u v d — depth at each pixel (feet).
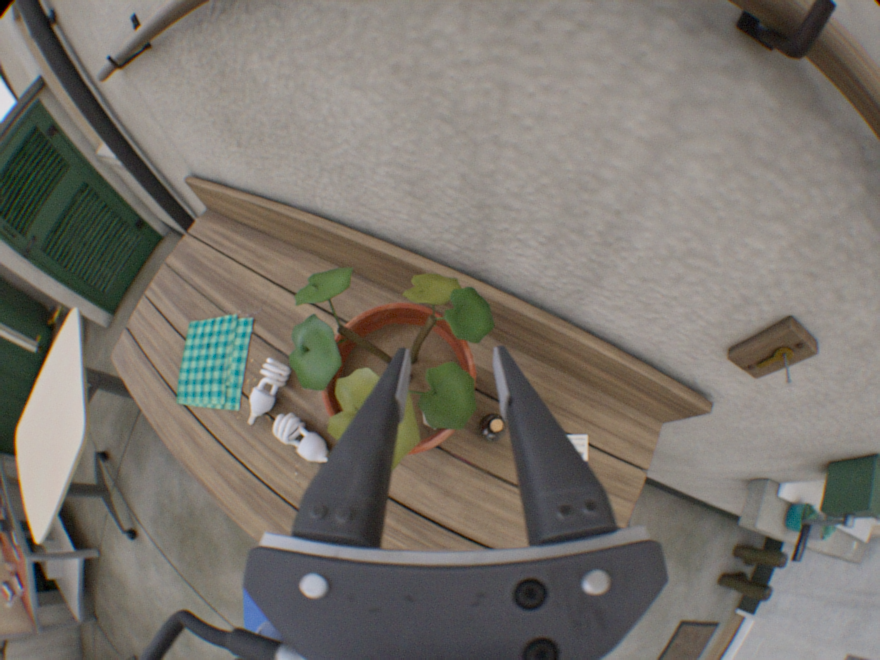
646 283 0.878
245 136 1.148
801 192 0.308
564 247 0.960
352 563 0.178
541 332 1.372
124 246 5.163
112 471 3.831
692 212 0.571
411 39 0.517
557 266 1.064
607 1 0.272
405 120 0.781
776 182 0.346
